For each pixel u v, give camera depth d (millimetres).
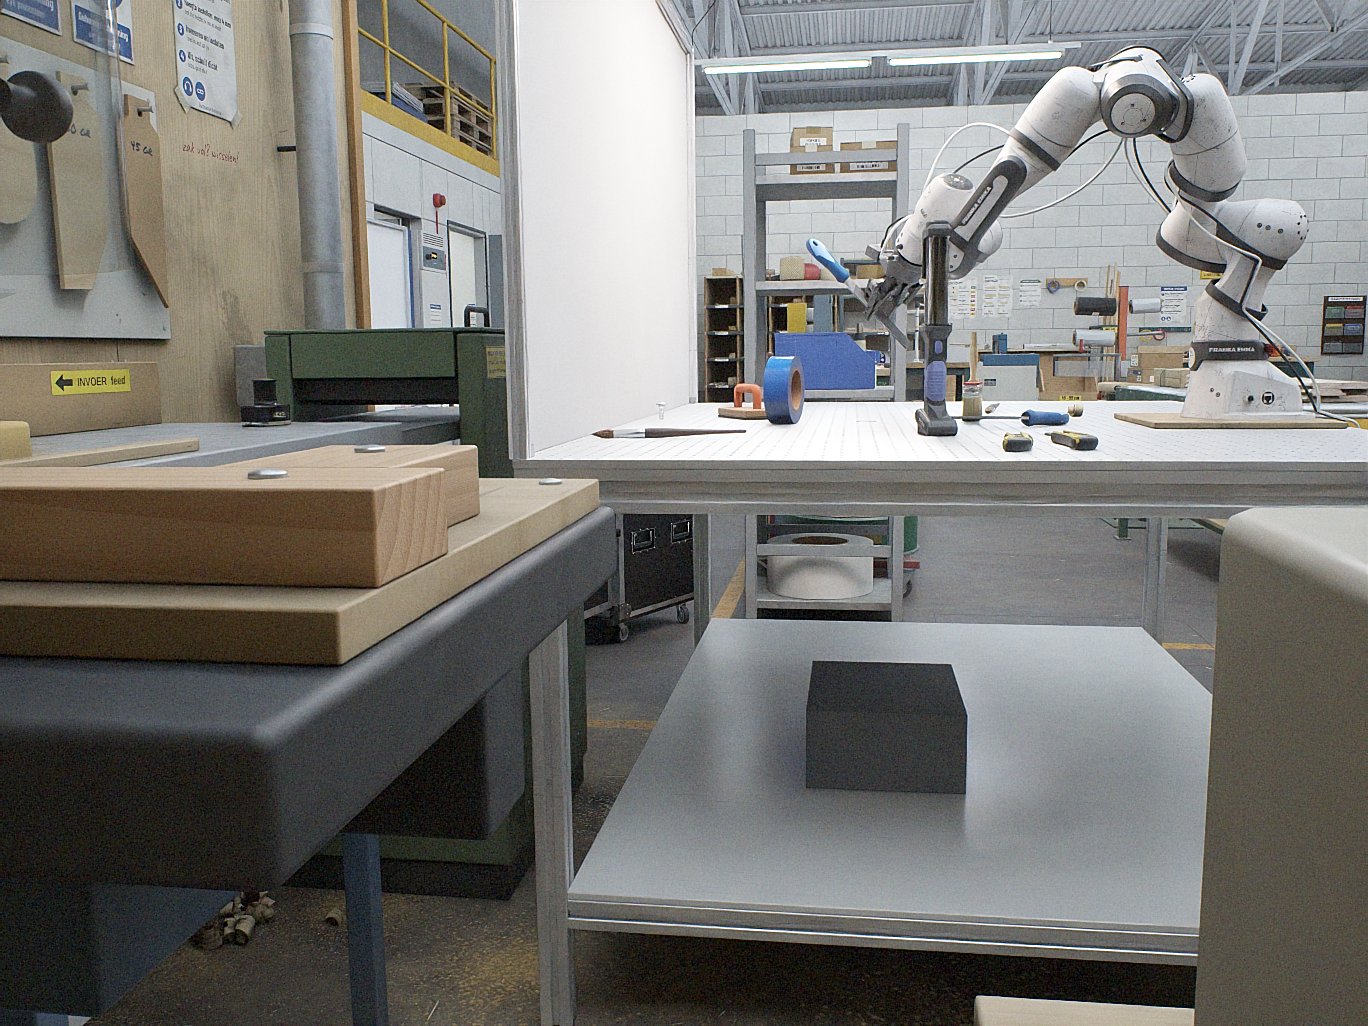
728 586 4906
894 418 2376
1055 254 11378
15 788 198
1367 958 162
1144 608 3109
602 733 3021
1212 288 2045
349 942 1648
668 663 3697
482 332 2207
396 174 8284
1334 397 3972
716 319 11928
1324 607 179
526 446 1534
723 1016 1722
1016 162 2024
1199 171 1959
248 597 240
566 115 1809
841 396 4018
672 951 1912
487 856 2080
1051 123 1984
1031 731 2287
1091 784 2004
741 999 1767
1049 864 1694
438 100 10593
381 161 8018
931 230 1849
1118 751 2166
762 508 1510
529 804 2181
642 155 2463
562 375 1798
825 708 1990
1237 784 218
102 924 333
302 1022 1717
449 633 277
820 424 2206
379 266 6176
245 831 192
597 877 1670
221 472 282
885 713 1966
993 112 11278
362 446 336
